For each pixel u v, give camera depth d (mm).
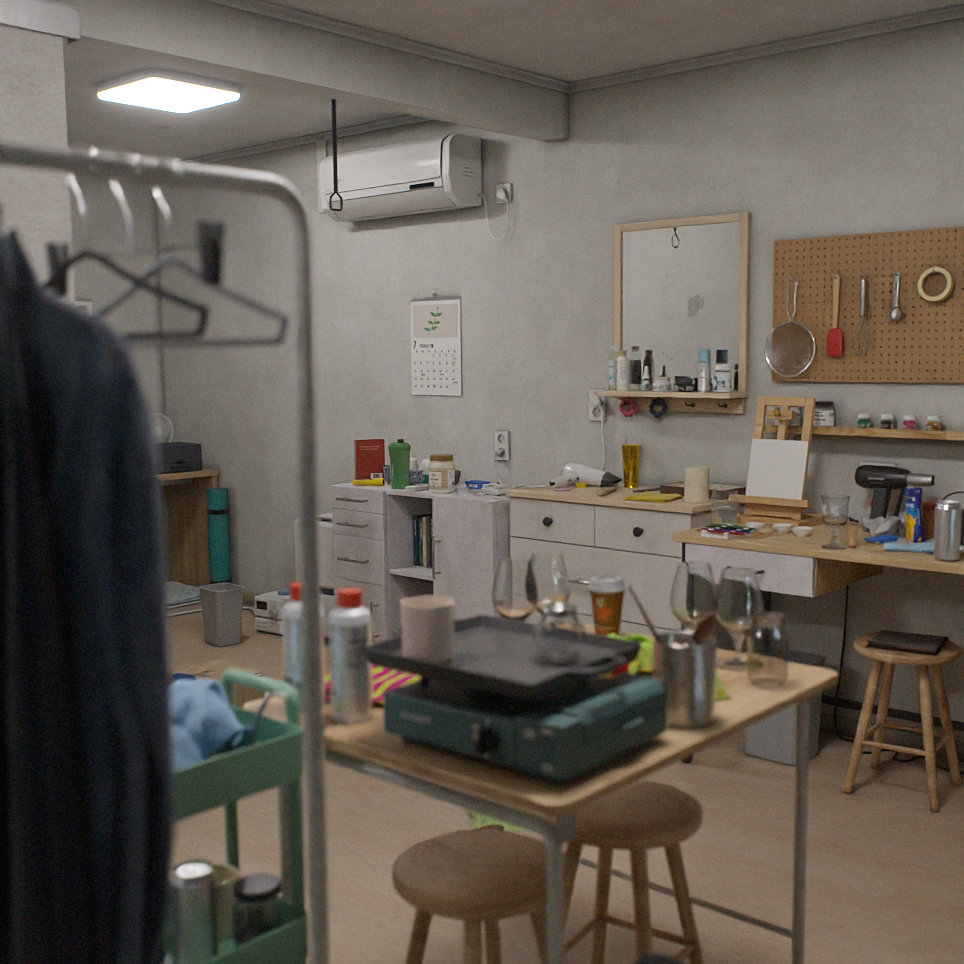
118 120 5135
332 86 3658
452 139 4713
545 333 4712
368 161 5013
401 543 4906
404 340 5246
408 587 4953
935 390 3696
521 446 4847
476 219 4902
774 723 3732
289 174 5670
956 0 3481
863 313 3766
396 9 3516
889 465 3803
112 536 991
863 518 3597
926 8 3560
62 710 995
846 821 3273
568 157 4561
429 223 5083
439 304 5076
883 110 3728
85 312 1040
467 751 1690
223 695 1828
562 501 4211
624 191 4403
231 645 5320
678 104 4218
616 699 1695
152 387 6496
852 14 3616
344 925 2707
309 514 1449
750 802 3417
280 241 5758
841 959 2534
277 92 4616
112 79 4371
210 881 1763
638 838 2087
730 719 1885
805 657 3831
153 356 6488
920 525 3434
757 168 4035
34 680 964
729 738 3981
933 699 3786
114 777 1043
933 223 3655
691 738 1794
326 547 5237
